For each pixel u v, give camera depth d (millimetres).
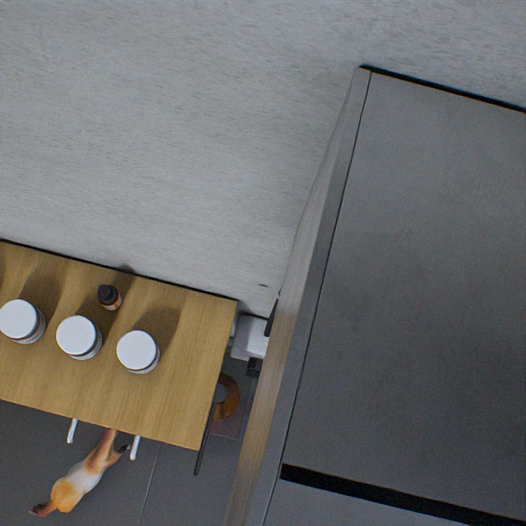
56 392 968
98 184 676
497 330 346
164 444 1388
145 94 471
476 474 330
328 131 460
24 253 1008
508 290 351
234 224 694
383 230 354
